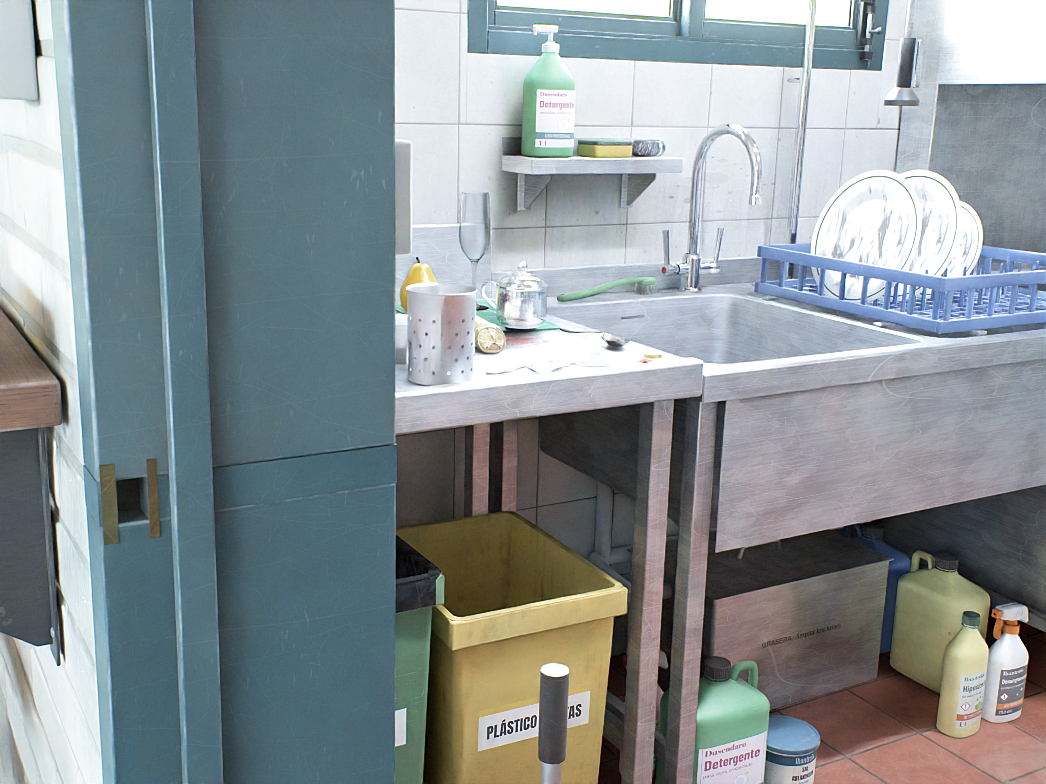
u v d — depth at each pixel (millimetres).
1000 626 2482
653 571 1875
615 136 2451
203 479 744
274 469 780
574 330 2052
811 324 2343
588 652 1877
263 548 789
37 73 760
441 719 1841
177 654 772
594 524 2654
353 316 783
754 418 1869
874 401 1998
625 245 2528
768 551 2651
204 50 698
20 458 887
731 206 2646
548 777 1232
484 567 2190
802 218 2760
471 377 1654
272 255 746
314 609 818
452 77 2239
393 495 829
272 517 787
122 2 670
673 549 2647
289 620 810
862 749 2410
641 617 1889
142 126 690
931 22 2729
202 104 704
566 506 2603
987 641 2912
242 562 783
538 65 2237
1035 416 2225
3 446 879
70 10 658
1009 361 2141
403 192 832
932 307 2339
